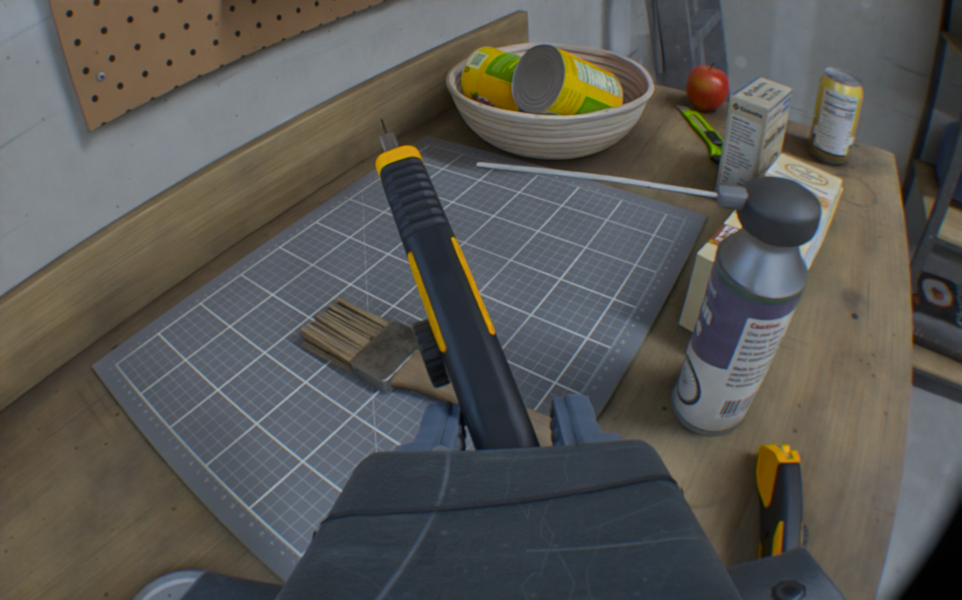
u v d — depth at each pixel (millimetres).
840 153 532
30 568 257
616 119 554
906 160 1210
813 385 318
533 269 472
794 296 239
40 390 404
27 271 404
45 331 408
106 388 406
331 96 637
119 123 444
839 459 262
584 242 493
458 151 664
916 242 1275
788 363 341
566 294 441
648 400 345
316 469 332
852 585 186
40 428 368
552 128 555
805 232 222
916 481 844
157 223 480
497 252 498
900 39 1067
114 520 300
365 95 645
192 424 369
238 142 555
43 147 391
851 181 518
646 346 386
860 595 177
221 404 384
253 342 436
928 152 1136
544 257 484
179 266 512
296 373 405
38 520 293
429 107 746
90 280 436
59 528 289
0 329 371
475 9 802
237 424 367
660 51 1111
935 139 1100
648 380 360
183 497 319
